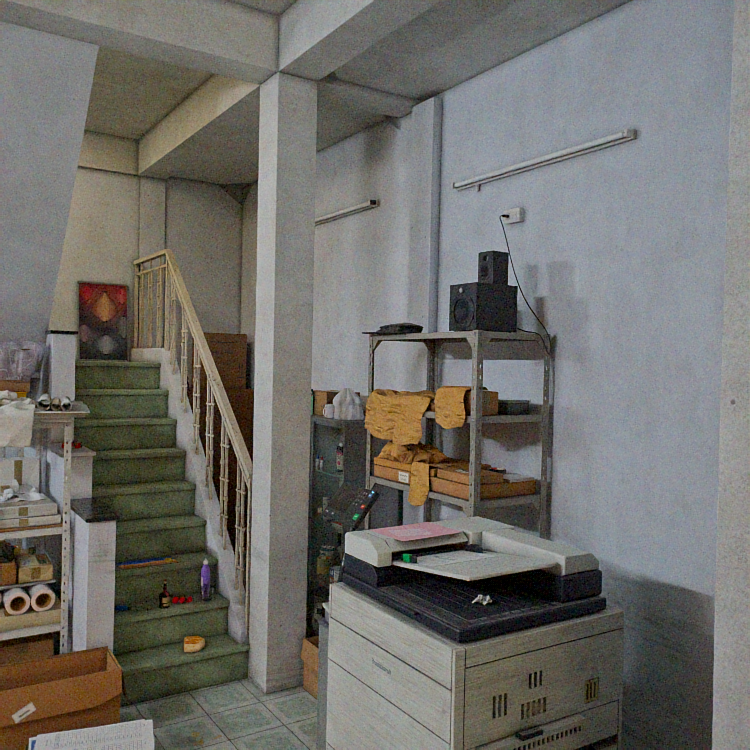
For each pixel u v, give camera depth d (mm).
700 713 3040
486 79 4182
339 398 4620
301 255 4252
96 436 5154
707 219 3033
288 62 4038
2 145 4067
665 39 3212
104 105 5672
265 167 4279
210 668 4285
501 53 3943
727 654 1883
